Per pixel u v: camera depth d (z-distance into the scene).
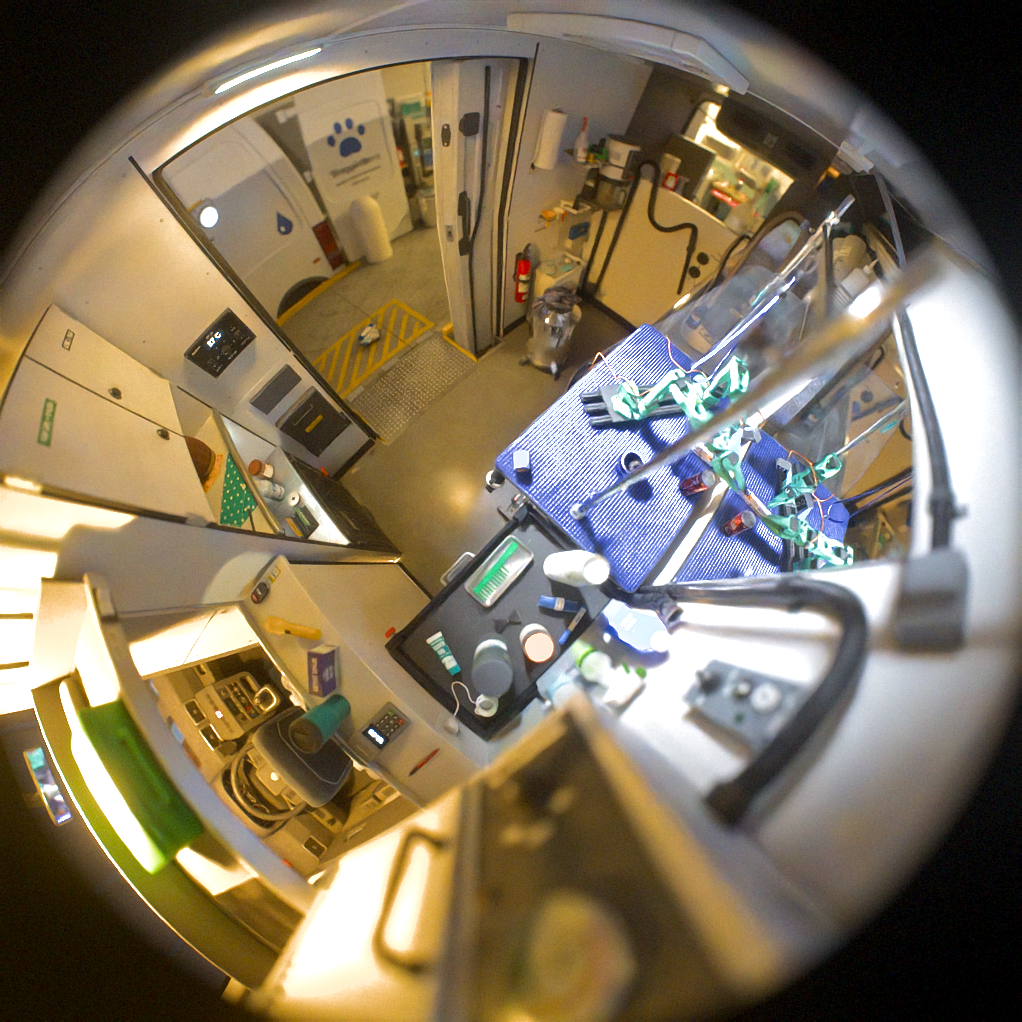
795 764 0.117
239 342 0.661
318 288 2.152
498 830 0.132
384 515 1.801
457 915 0.073
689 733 0.263
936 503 0.085
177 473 0.381
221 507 0.674
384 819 0.735
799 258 0.338
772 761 0.102
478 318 1.882
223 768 0.663
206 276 0.416
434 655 0.781
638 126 0.731
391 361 2.017
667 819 0.074
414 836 0.125
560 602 0.787
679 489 0.812
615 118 0.646
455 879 0.100
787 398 0.650
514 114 0.524
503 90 0.443
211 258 0.388
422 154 2.339
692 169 0.998
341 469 1.782
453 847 0.127
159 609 0.364
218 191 0.802
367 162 1.403
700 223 0.987
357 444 1.744
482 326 1.998
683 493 0.800
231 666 1.434
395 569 1.558
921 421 0.120
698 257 1.167
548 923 0.051
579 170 0.965
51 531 0.115
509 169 0.794
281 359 0.889
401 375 1.985
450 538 1.781
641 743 0.183
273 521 0.652
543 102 0.482
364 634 0.753
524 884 0.080
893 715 0.064
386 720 0.557
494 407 1.948
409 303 2.146
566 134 0.686
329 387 1.235
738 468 0.520
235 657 1.500
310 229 1.627
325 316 2.136
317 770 0.431
